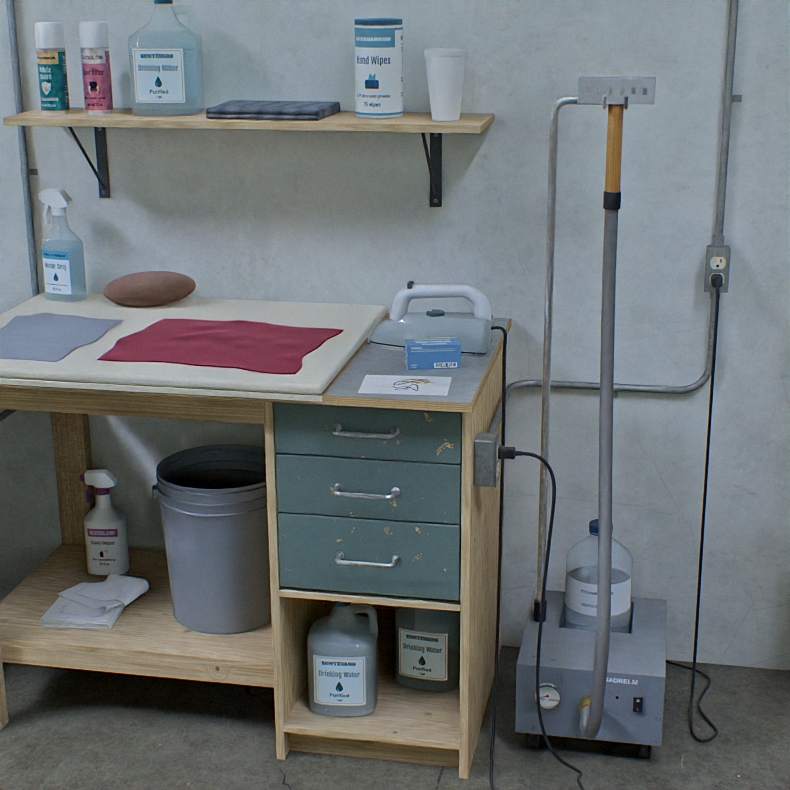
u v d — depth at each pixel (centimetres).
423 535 284.5
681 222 316.4
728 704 329.1
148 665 311.8
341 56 320.0
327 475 284.6
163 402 286.8
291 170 330.5
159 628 321.6
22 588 342.5
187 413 286.5
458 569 285.3
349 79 321.3
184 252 342.1
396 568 288.0
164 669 311.3
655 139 312.0
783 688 336.1
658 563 342.7
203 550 310.9
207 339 304.5
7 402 293.9
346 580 291.1
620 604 315.9
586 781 298.8
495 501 325.4
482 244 327.0
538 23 309.3
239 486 335.8
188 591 316.8
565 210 320.7
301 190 331.5
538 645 293.3
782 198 310.5
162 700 332.6
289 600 304.2
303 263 337.0
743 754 308.5
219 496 306.1
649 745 305.4
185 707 329.4
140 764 306.2
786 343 320.2
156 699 333.0
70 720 324.1
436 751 304.1
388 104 306.8
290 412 281.9
